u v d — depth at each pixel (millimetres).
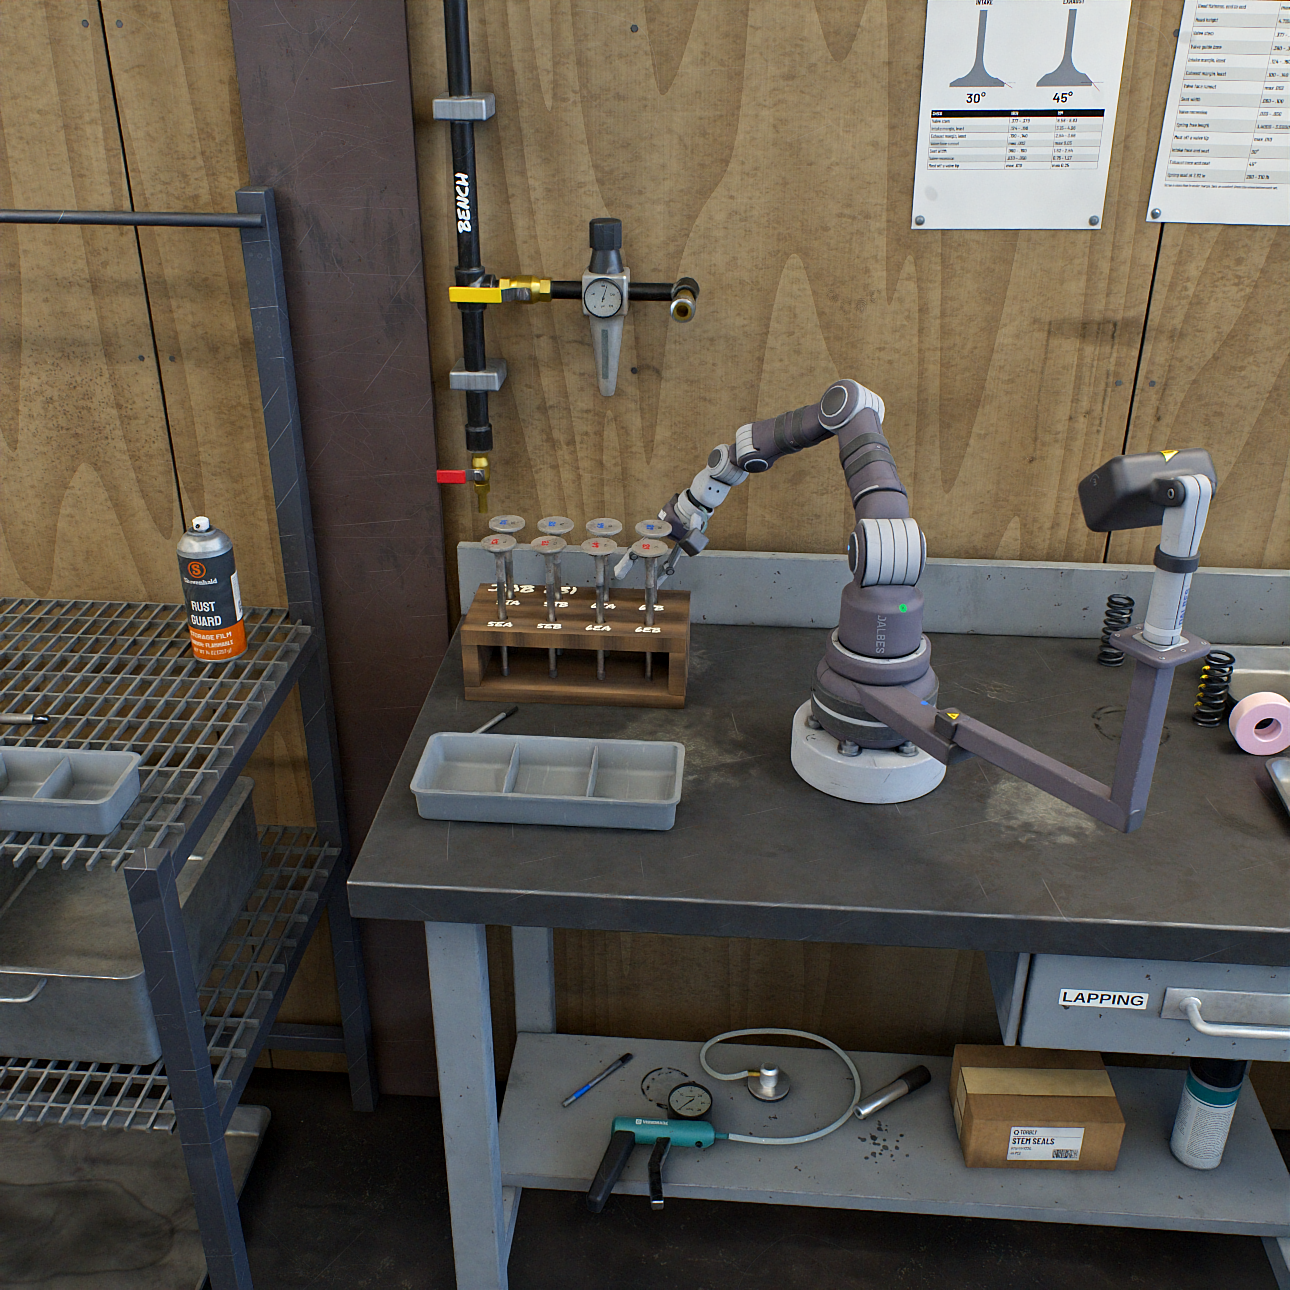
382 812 1452
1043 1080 1887
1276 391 1676
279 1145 2204
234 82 1605
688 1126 1887
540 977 2044
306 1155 2186
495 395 1755
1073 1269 2006
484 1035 1499
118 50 1599
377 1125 2240
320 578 1862
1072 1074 1897
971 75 1539
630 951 2156
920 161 1585
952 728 1335
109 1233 2053
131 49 1597
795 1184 1843
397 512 1808
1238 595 1759
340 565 1851
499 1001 2225
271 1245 2038
